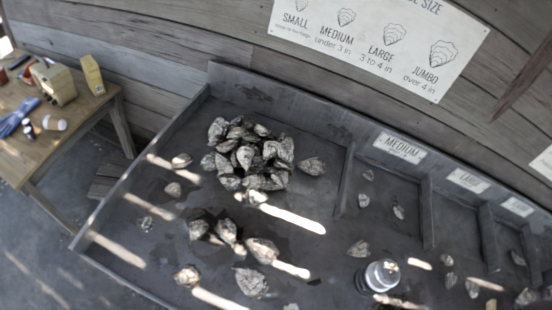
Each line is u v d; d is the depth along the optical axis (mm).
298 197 777
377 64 729
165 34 879
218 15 768
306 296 595
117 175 1147
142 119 1344
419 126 836
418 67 686
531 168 751
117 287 1187
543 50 467
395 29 630
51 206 897
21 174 708
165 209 656
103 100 1030
